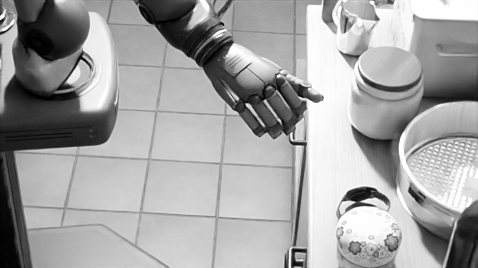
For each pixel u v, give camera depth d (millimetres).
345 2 1805
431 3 1673
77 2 1632
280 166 2876
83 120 1668
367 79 1608
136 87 3092
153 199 2766
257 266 2613
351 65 1822
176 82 3115
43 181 2799
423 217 1544
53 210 2724
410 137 1632
